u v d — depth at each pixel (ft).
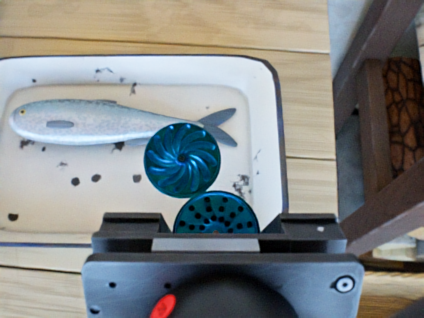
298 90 1.306
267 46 1.364
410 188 1.502
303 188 1.188
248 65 1.241
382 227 1.754
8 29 1.392
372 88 2.138
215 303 0.446
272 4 1.428
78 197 1.169
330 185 1.191
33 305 1.067
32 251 1.121
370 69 2.181
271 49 1.369
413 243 2.398
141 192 1.175
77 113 1.176
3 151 1.220
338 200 3.308
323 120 1.267
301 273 0.490
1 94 1.267
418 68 2.291
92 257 0.491
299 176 1.201
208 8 1.421
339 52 2.615
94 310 0.516
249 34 1.381
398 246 2.420
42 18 1.408
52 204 1.161
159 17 1.407
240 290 0.468
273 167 1.126
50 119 1.165
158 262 0.484
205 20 1.402
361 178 2.933
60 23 1.399
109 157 1.213
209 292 0.464
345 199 2.908
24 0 1.438
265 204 1.118
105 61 1.244
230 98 1.285
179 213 0.815
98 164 1.205
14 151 1.220
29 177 1.190
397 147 2.132
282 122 1.154
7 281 1.089
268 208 1.104
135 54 1.234
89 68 1.260
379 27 1.974
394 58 2.309
